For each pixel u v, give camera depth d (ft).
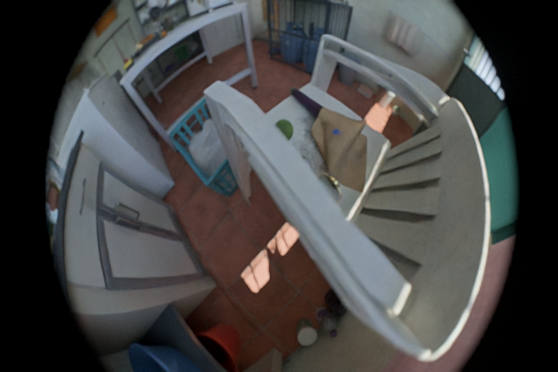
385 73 3.261
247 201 2.861
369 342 0.927
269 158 0.561
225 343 1.427
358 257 0.429
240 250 2.585
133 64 1.132
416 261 0.454
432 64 1.602
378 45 2.716
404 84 0.989
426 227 0.497
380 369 0.519
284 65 4.704
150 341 0.782
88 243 0.322
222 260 2.517
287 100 1.648
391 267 0.404
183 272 1.669
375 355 0.711
